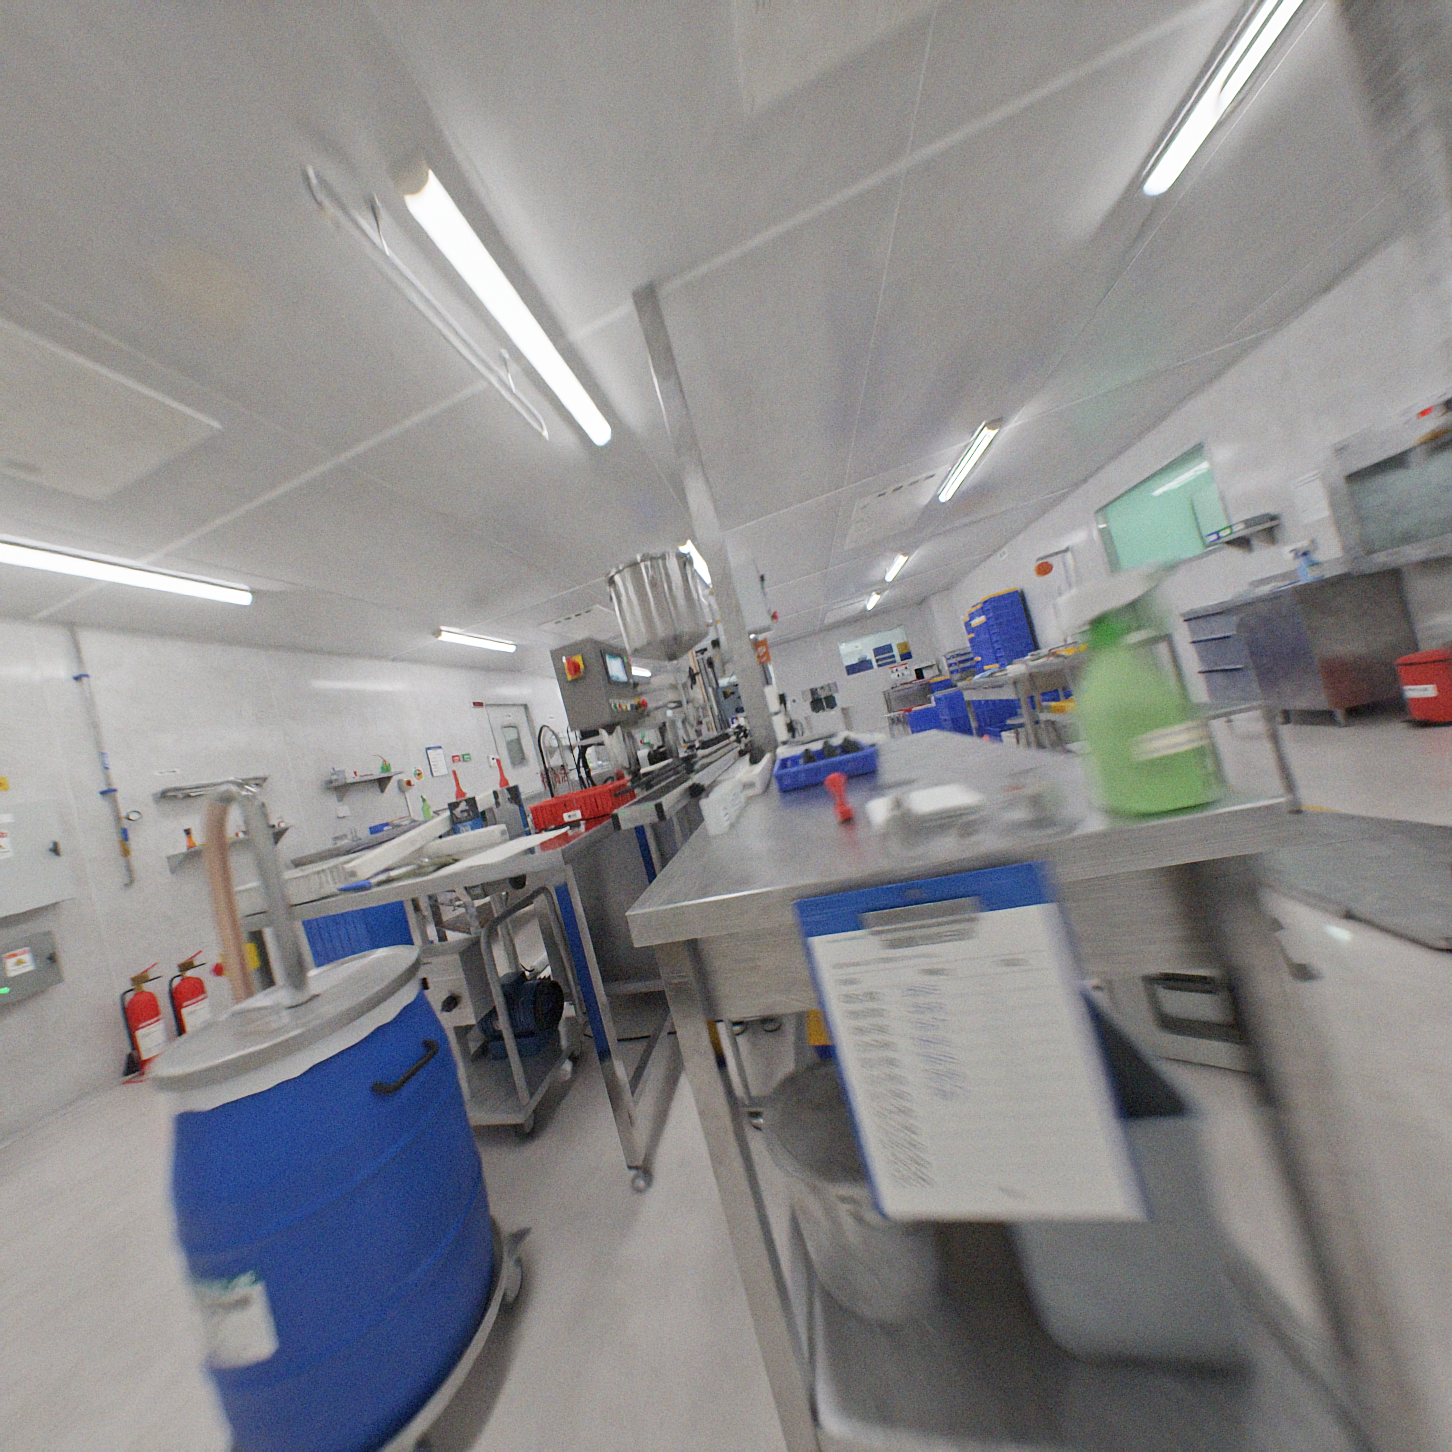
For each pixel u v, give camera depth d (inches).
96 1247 53.94
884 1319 23.67
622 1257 37.86
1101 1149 16.72
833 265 69.35
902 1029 18.19
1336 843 64.86
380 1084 29.31
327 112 41.50
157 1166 65.97
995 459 154.58
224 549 96.55
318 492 87.50
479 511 106.97
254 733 138.76
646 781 51.46
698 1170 43.61
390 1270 27.72
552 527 122.59
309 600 126.69
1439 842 59.28
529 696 284.35
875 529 190.08
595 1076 60.32
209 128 40.61
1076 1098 16.84
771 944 22.04
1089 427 149.32
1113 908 18.66
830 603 320.69
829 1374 22.45
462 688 229.63
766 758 55.53
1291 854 65.10
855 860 20.34
